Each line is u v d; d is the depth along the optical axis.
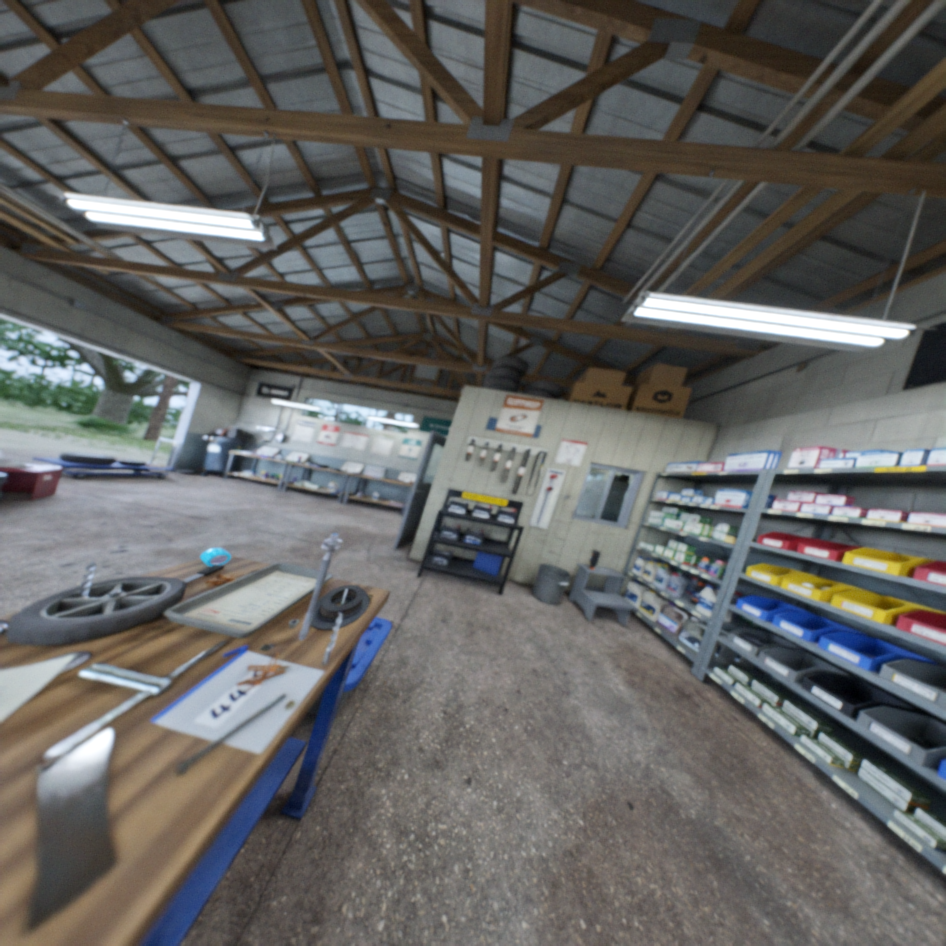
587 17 1.128
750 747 1.070
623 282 2.267
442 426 5.218
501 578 2.209
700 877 0.654
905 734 0.910
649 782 0.860
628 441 2.372
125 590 0.481
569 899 0.579
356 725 0.871
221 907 0.492
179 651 0.390
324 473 5.406
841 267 1.603
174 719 0.299
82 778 0.236
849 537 1.336
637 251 2.026
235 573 0.639
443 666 1.208
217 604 0.505
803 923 0.608
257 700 0.338
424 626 1.488
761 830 0.781
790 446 1.724
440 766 0.795
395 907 0.527
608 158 1.107
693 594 1.755
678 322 1.160
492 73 0.993
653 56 1.103
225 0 1.489
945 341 1.232
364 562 2.246
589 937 0.534
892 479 1.194
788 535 1.397
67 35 1.568
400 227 2.851
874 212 1.354
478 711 1.007
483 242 1.706
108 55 1.644
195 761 0.261
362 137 1.190
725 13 1.055
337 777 0.722
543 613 1.911
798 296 1.839
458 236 2.625
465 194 2.200
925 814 0.794
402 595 1.797
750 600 1.411
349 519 3.662
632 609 2.118
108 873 0.192
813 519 1.432
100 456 3.403
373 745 0.819
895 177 1.021
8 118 1.884
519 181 1.951
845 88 1.035
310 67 1.750
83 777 0.237
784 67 1.052
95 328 3.353
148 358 3.929
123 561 1.588
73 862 0.192
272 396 5.493
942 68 0.818
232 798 0.243
